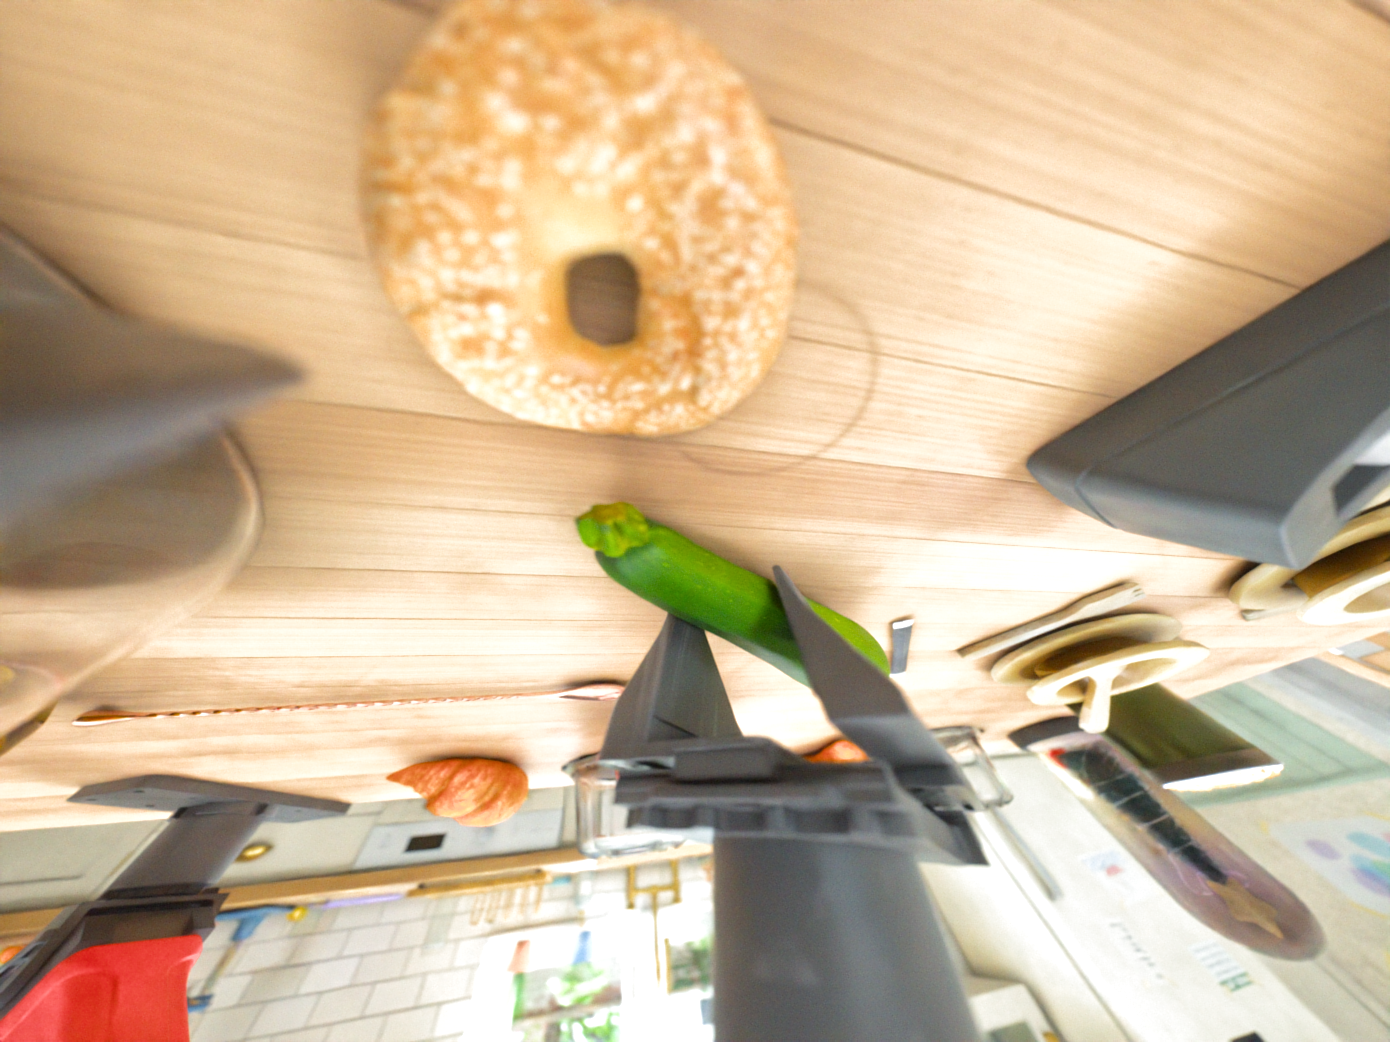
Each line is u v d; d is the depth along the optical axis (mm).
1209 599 250
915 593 203
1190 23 68
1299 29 70
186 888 270
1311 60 73
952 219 85
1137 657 226
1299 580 218
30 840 1008
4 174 66
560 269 73
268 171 69
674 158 56
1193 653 233
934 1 63
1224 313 108
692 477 130
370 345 91
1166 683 391
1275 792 1330
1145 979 1058
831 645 106
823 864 83
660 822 99
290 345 89
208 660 177
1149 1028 974
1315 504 91
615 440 116
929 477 142
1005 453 138
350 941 1224
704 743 99
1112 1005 1015
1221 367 108
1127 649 228
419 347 92
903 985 68
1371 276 95
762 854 88
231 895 952
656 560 115
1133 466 110
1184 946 1141
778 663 158
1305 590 217
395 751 290
